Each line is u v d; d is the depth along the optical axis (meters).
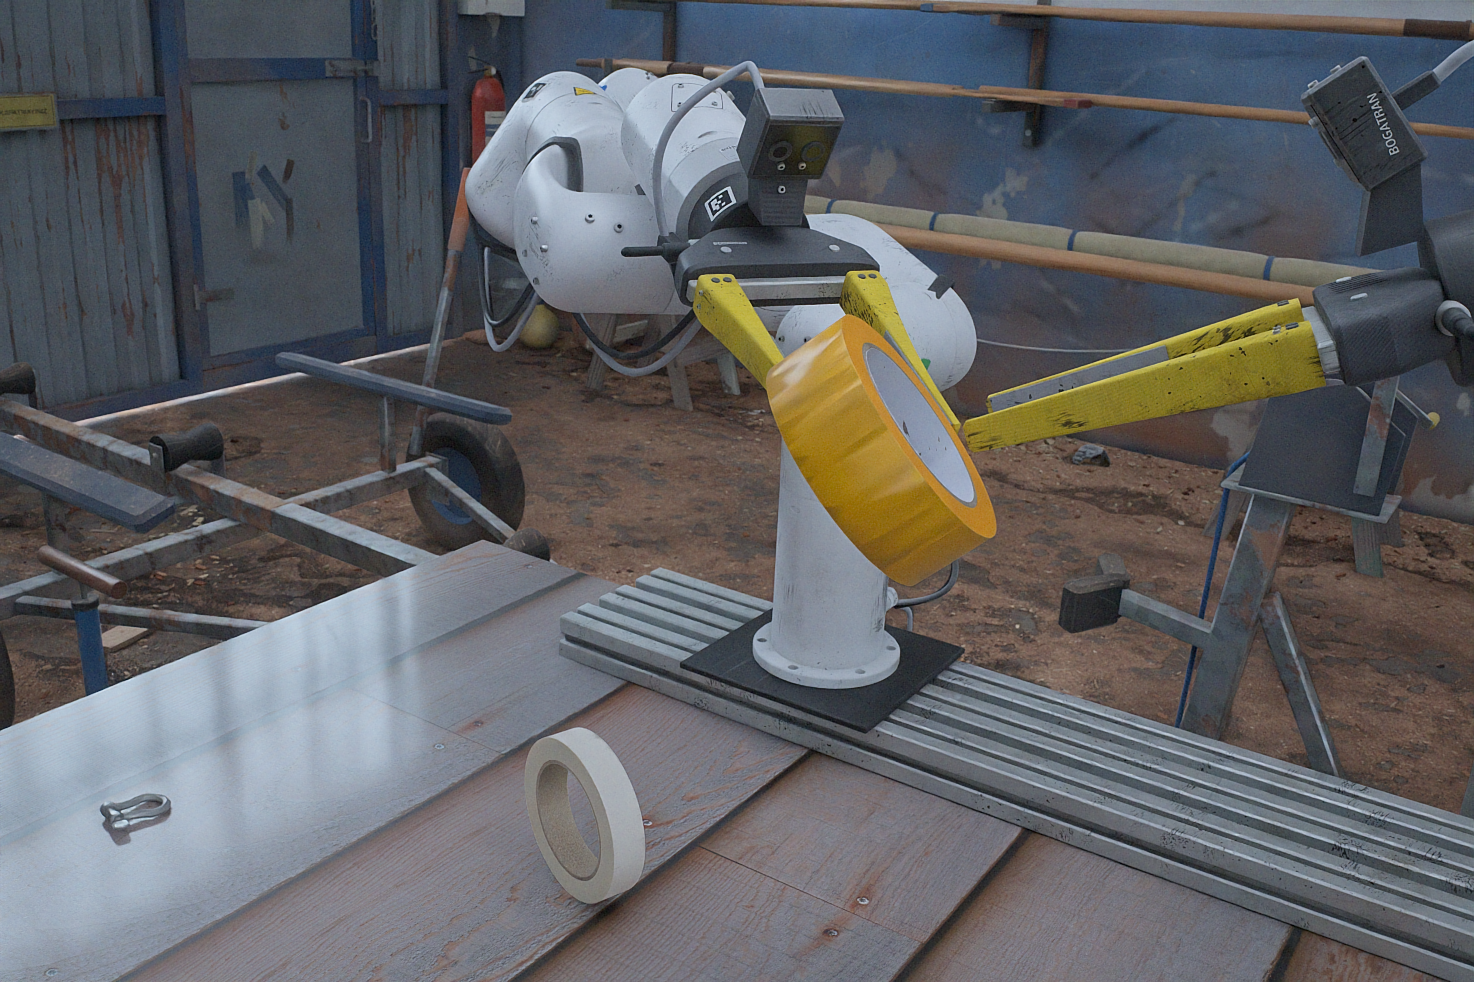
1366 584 3.738
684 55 5.539
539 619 1.289
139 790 0.974
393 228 5.583
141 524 2.384
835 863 0.932
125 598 3.286
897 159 5.101
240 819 0.947
